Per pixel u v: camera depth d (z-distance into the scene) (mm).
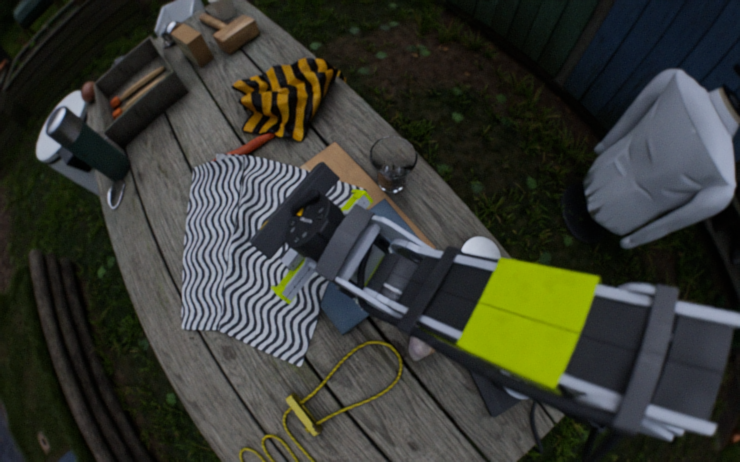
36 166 1656
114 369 1175
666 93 621
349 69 1634
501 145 1445
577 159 1381
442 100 1538
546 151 1422
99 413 917
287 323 526
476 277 215
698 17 476
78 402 837
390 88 1560
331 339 517
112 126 598
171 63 763
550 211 1328
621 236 1248
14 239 1459
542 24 1242
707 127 468
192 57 711
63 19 1431
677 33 622
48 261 1140
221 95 697
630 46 887
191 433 1089
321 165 349
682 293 1135
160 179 633
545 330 151
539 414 450
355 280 324
